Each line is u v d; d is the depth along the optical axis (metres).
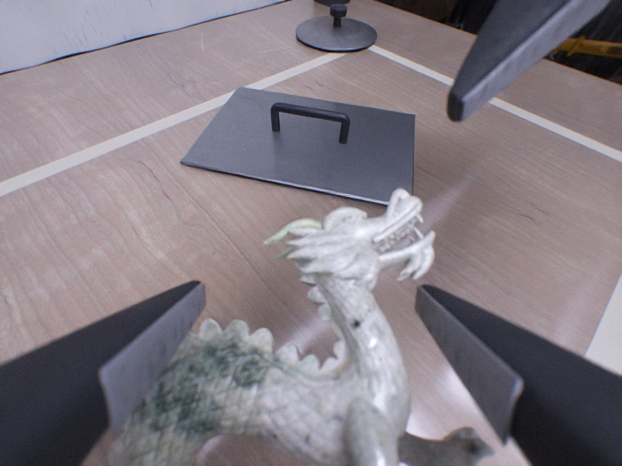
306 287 0.236
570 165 0.341
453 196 0.304
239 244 0.260
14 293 0.226
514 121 0.394
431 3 1.210
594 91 0.452
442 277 0.246
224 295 0.230
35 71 0.437
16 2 0.400
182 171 0.315
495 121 0.392
